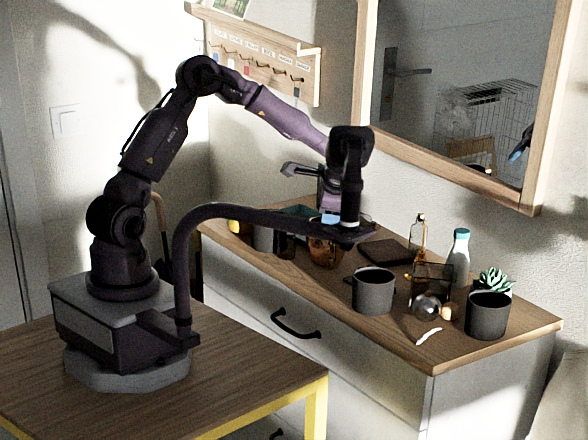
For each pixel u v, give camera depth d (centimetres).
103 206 172.9
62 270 283.0
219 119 281.0
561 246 199.0
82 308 179.0
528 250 206.4
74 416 178.9
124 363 180.2
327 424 223.0
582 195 190.4
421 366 187.9
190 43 269.8
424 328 197.4
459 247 207.5
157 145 172.5
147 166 172.9
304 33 238.1
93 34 252.6
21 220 266.0
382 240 227.4
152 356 184.4
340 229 146.7
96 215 173.1
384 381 199.5
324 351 213.0
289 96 251.6
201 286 286.5
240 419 184.7
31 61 246.9
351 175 140.6
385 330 195.9
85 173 271.4
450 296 209.5
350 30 225.0
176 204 294.2
